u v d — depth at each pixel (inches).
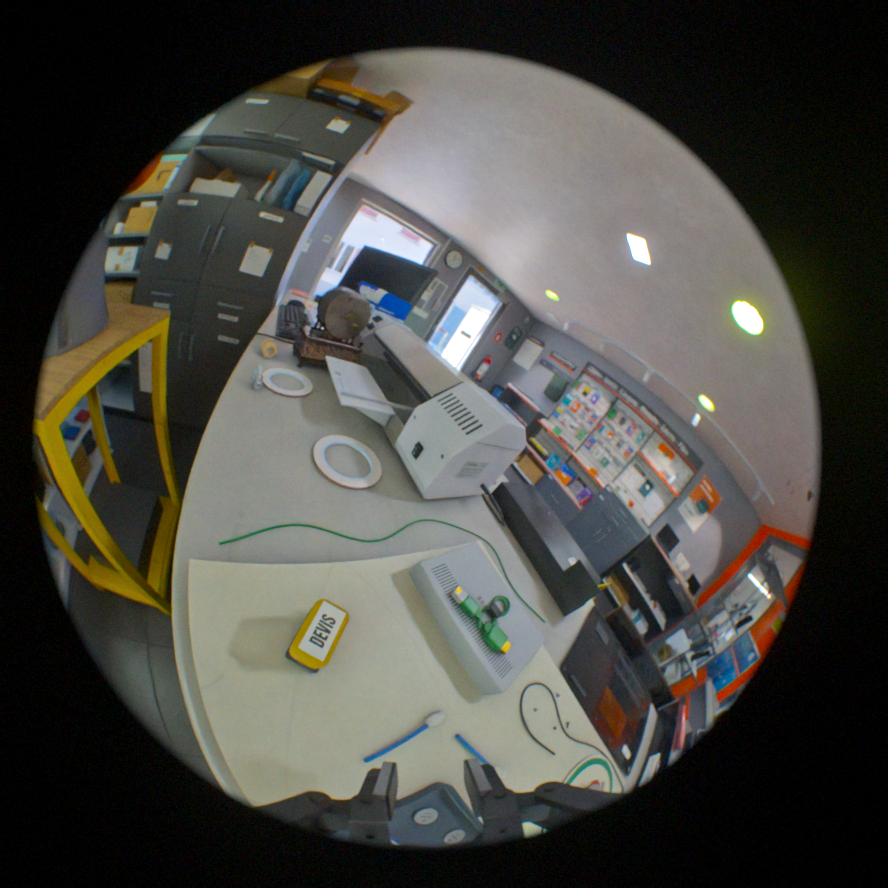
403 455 15.39
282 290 41.14
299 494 10.02
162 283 17.14
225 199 14.49
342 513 10.67
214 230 17.59
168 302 20.34
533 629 8.28
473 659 6.40
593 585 11.22
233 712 2.02
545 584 13.86
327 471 11.84
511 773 2.64
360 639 6.05
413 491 14.85
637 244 23.59
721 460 51.78
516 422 13.87
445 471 13.12
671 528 69.11
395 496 13.62
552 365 134.53
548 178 23.18
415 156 32.43
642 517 83.40
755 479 27.24
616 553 80.56
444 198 53.20
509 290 123.87
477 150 23.56
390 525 11.74
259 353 16.98
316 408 15.86
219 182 12.36
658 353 53.88
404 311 28.16
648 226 17.10
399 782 2.09
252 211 19.21
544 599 12.70
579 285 61.10
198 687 2.07
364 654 5.67
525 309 137.92
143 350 21.49
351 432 16.05
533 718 5.09
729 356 20.73
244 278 27.16
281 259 28.42
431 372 16.51
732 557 37.27
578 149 11.38
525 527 16.16
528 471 127.24
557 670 7.61
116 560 6.39
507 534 16.53
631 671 8.78
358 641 5.95
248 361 15.19
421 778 2.36
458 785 2.20
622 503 83.34
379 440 17.19
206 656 2.81
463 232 76.52
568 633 10.91
